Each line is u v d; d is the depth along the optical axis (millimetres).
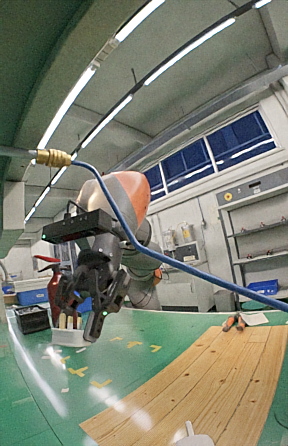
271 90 2039
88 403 270
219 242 2759
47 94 152
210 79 2304
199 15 1294
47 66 125
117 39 531
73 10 96
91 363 444
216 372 313
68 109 2306
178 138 3260
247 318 524
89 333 210
